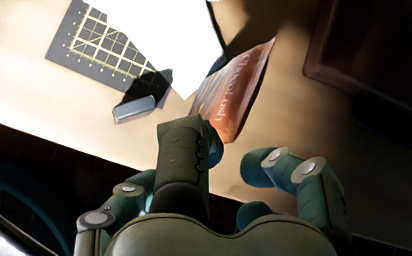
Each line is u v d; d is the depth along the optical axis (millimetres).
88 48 487
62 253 940
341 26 495
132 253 133
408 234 549
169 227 137
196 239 135
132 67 494
